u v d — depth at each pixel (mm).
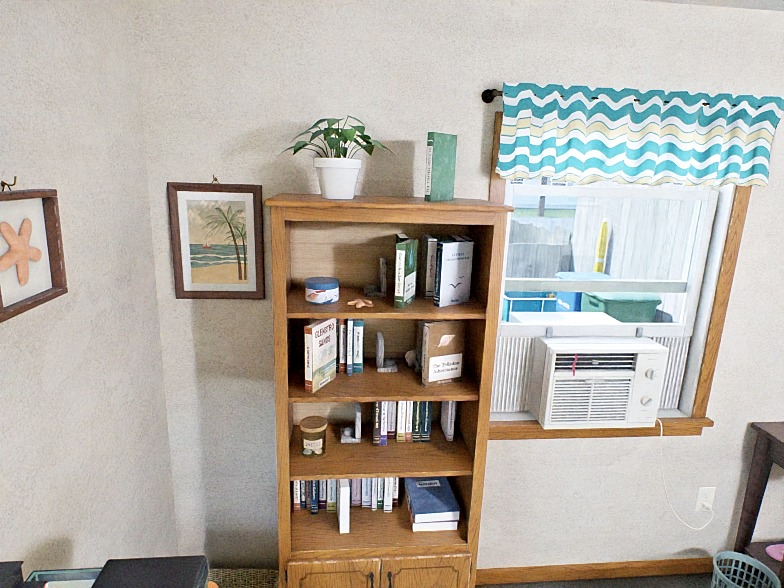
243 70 1668
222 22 1628
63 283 1145
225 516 2069
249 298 1839
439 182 1576
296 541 1744
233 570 2024
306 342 1578
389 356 1945
